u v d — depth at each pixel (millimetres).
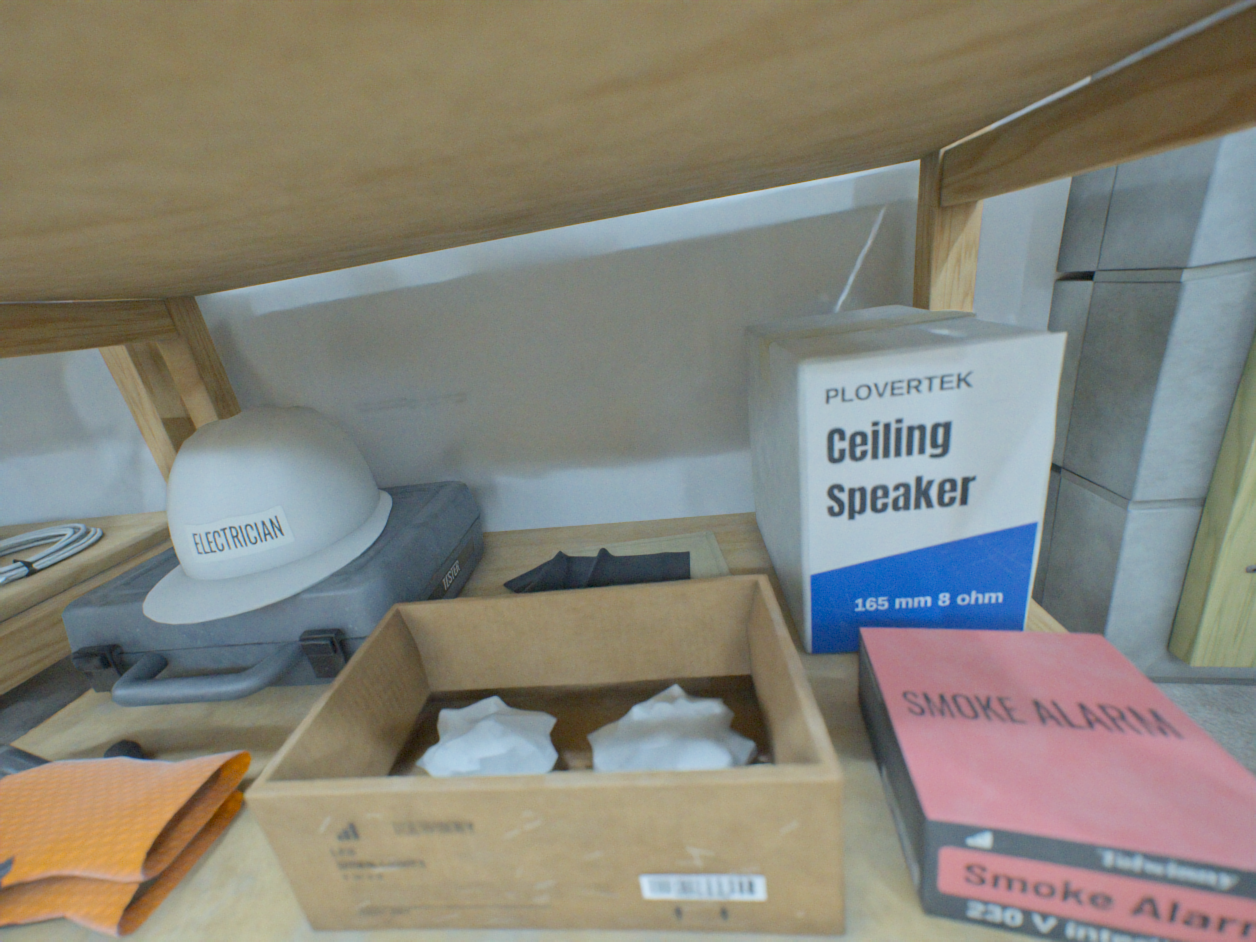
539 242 673
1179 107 285
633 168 352
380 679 379
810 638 441
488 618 416
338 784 267
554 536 744
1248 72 254
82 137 175
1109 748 266
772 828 243
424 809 261
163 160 203
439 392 768
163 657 510
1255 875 218
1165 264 475
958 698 304
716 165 390
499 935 288
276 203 290
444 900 285
